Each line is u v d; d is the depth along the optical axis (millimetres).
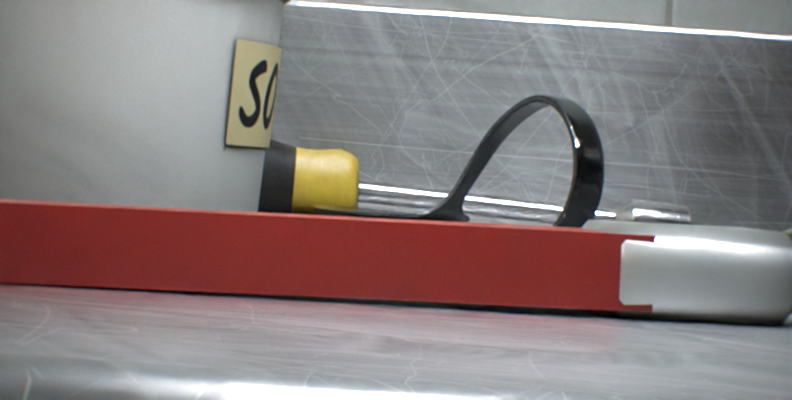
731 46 782
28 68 470
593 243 312
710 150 782
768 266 317
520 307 327
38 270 298
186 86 476
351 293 307
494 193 781
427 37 780
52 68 468
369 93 780
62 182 470
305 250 306
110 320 247
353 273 307
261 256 305
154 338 227
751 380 225
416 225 309
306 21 779
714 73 782
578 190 567
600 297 312
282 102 780
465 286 309
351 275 307
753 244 317
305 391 196
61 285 304
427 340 250
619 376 220
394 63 780
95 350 209
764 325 323
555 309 328
